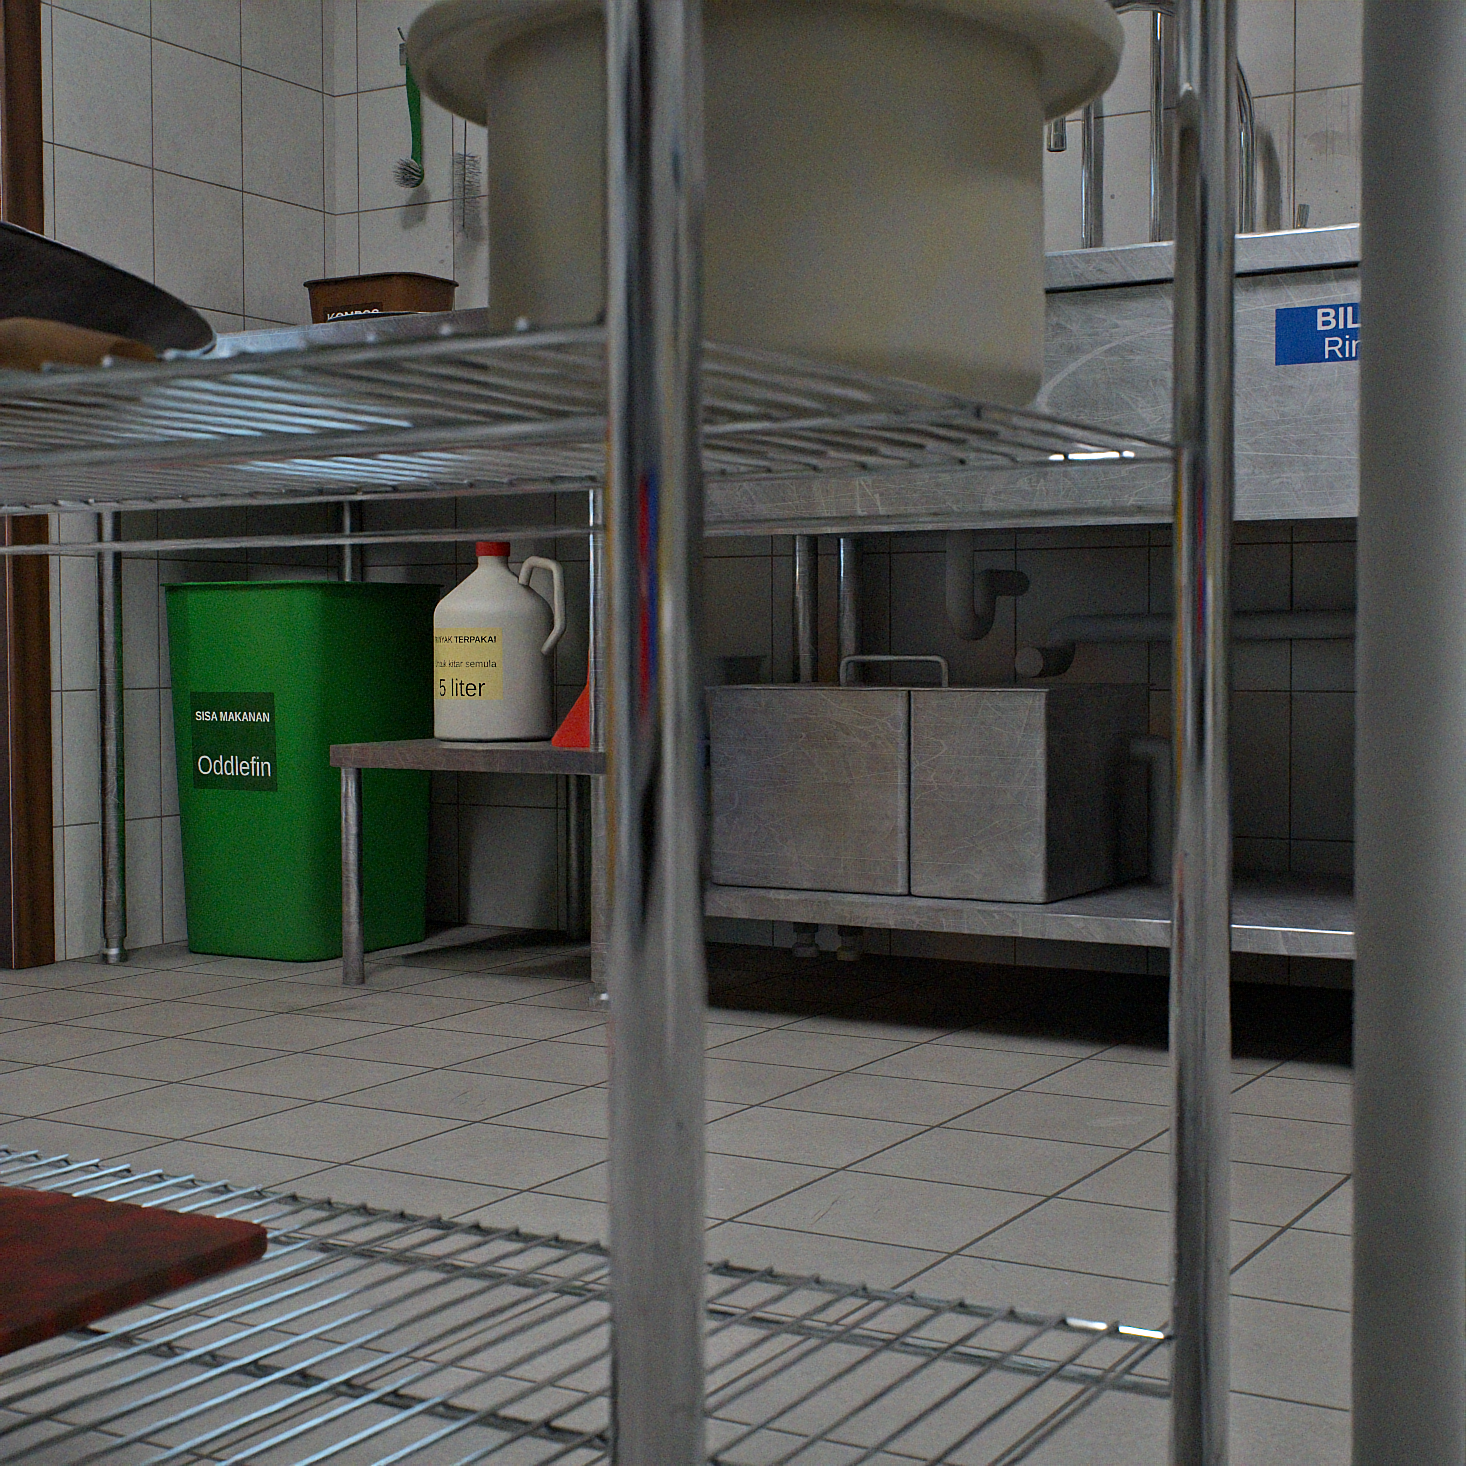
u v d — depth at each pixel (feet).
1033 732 8.501
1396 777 2.143
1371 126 2.147
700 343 1.765
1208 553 2.946
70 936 10.818
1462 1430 2.183
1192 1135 2.980
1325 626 9.424
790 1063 8.097
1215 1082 2.976
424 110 12.094
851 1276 5.375
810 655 10.787
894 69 2.519
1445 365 2.121
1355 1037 2.198
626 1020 1.764
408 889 11.268
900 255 2.530
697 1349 1.787
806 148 2.495
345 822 9.963
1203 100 2.924
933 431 2.840
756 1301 5.173
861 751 8.873
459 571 12.086
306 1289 3.274
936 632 10.675
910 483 8.449
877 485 8.519
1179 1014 2.988
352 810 9.957
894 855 8.816
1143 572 10.145
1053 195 10.298
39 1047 8.466
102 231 10.921
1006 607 10.489
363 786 10.917
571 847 11.519
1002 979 10.095
